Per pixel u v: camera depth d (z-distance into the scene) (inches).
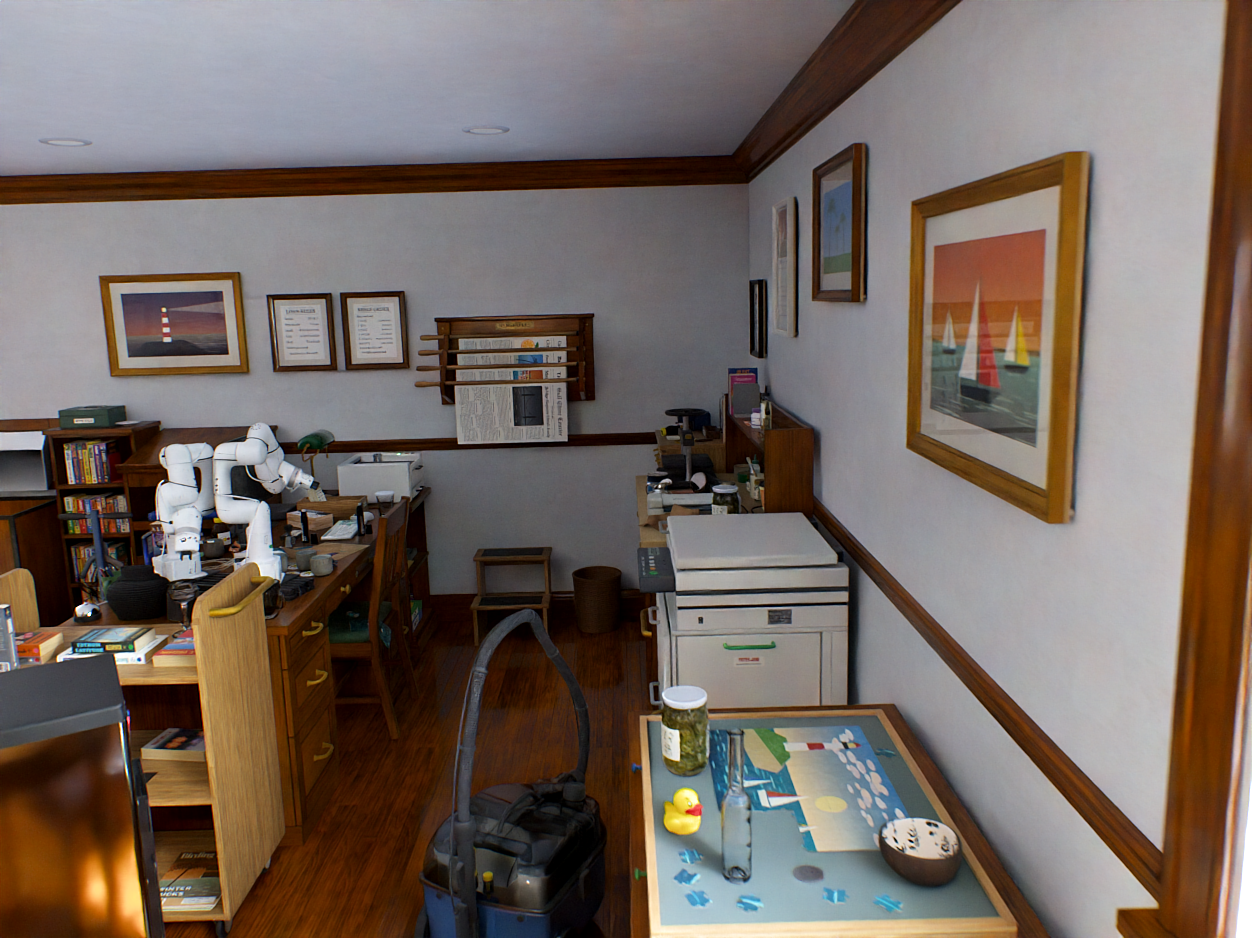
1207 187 44.18
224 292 199.19
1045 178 57.81
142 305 199.59
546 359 197.91
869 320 104.62
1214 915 44.39
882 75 96.94
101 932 69.03
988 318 68.34
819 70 113.07
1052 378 56.68
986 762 73.70
